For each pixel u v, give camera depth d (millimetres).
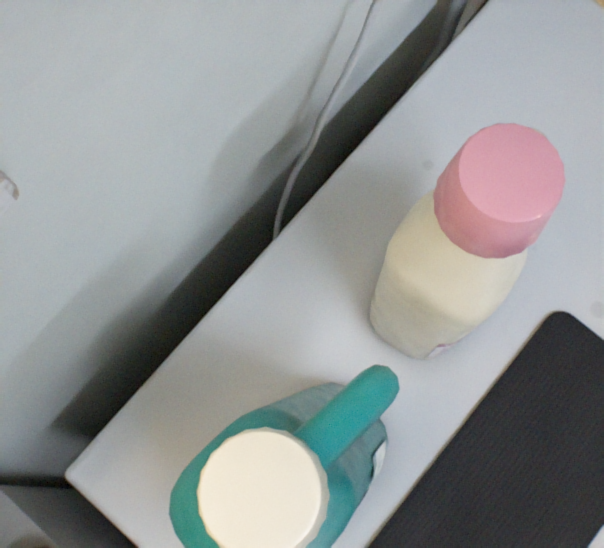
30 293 486
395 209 675
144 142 476
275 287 655
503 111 701
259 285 656
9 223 411
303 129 718
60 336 573
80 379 674
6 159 371
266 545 336
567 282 660
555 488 613
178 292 738
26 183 399
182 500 432
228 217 710
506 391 632
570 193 681
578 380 636
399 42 784
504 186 389
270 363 639
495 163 392
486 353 644
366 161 686
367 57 730
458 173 392
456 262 450
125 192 500
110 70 393
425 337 558
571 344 643
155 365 848
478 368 640
